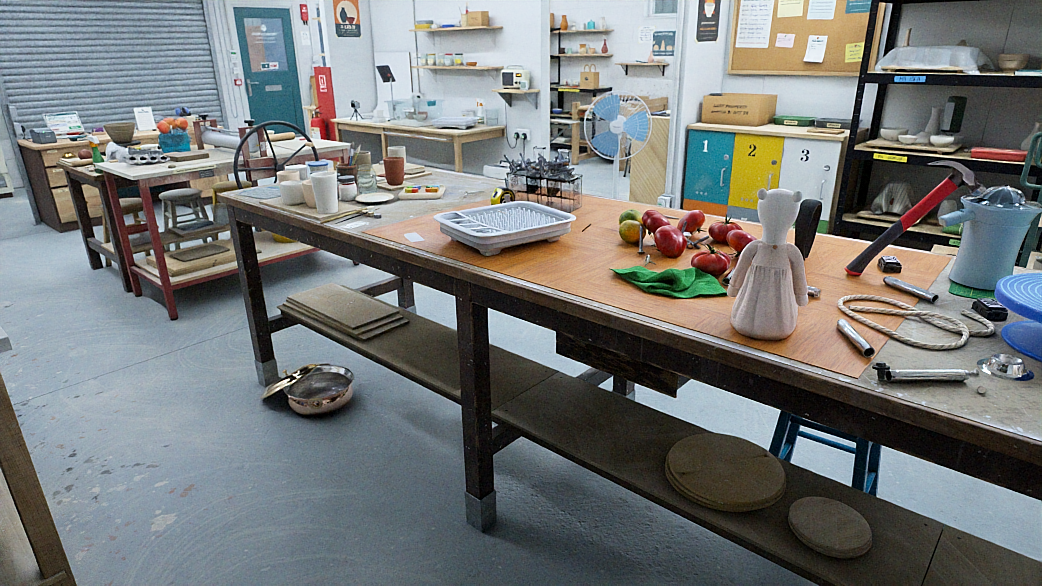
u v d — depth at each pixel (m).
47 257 4.884
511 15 5.231
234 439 2.556
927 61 3.174
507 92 5.433
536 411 2.055
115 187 3.818
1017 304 1.166
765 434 2.525
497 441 2.018
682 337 1.295
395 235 2.010
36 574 1.686
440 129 5.433
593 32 8.624
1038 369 1.136
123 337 3.487
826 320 1.347
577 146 8.095
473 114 5.747
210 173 3.658
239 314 3.763
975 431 0.979
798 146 3.553
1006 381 1.099
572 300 1.483
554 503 2.169
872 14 3.142
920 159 3.181
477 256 1.796
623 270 1.639
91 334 3.532
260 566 1.925
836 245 1.834
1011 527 2.018
